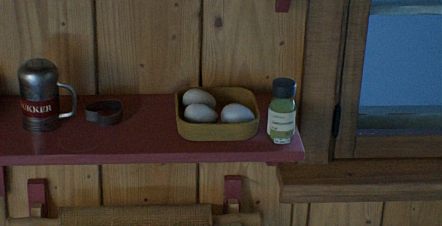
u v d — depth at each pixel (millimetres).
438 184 1626
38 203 1651
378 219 1757
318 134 1639
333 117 1639
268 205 1723
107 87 1584
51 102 1437
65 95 1574
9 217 1606
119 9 1514
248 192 1705
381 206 1744
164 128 1479
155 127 1481
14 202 1682
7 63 1547
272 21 1544
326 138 1644
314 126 1631
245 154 1420
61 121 1491
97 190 1678
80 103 1549
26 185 1662
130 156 1406
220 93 1542
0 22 1512
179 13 1525
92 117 1489
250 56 1572
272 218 1738
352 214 1747
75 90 1440
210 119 1452
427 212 1758
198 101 1491
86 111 1488
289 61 1583
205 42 1559
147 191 1688
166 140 1444
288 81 1412
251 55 1572
